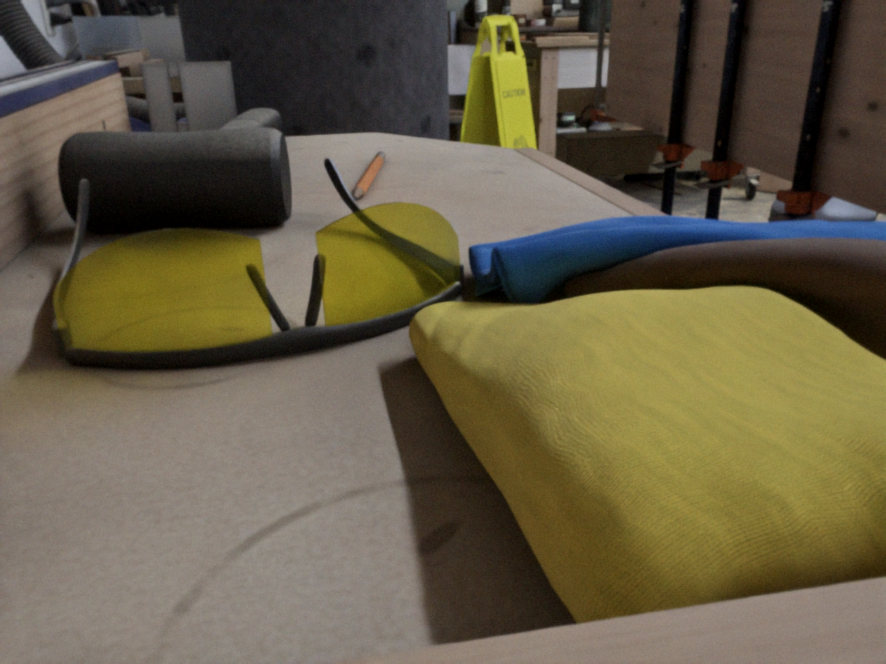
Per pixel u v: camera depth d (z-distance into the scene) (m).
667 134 1.750
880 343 0.184
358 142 0.659
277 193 0.378
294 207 0.441
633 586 0.115
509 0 4.349
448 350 0.206
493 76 3.253
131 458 0.193
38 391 0.229
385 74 0.822
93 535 0.165
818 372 0.154
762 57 1.346
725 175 1.480
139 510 0.173
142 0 2.094
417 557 0.156
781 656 0.083
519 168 0.538
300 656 0.133
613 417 0.139
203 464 0.190
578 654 0.084
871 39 1.076
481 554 0.157
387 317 0.264
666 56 1.726
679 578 0.113
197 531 0.166
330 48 0.788
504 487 0.154
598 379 0.152
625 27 1.950
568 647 0.085
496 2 4.424
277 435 0.203
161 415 0.214
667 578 0.114
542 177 0.508
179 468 0.189
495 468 0.160
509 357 0.180
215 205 0.377
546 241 0.237
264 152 0.373
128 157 0.368
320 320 0.278
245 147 0.373
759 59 1.356
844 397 0.140
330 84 0.802
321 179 0.514
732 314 0.180
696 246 0.220
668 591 0.113
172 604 0.145
